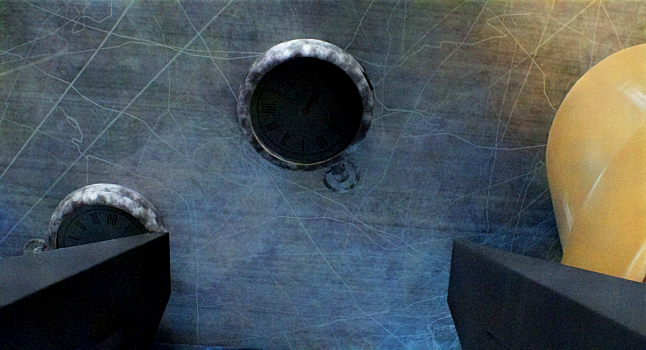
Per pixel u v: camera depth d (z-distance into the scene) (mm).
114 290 85
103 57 261
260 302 310
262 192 287
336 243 298
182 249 297
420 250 301
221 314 312
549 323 73
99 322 80
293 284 306
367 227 295
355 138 261
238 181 285
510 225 297
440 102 273
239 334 317
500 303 87
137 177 282
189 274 302
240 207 290
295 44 250
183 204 288
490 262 91
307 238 297
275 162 265
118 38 258
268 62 248
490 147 282
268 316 313
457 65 267
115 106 269
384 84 269
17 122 270
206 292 307
